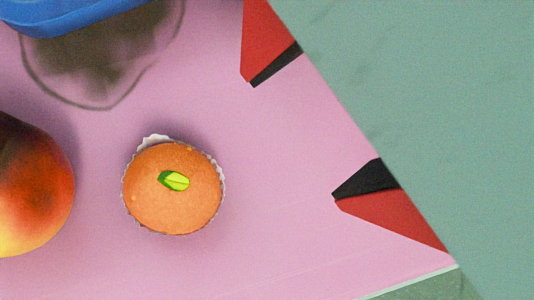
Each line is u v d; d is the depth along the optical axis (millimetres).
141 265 331
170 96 348
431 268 368
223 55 358
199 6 360
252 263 344
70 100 335
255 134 356
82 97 337
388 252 363
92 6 303
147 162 304
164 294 331
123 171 336
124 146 338
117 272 327
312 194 358
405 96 61
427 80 57
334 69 69
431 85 57
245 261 343
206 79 354
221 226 343
